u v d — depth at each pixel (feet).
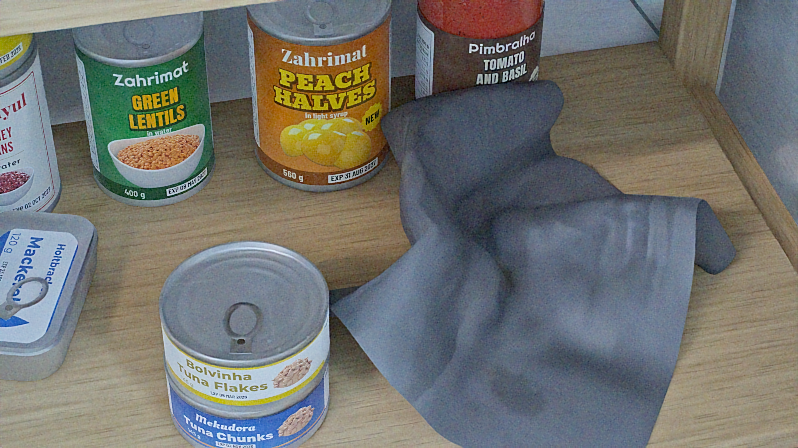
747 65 3.669
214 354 2.574
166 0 1.888
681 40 3.487
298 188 3.221
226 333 2.602
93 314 2.964
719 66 3.567
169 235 3.121
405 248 3.102
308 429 2.738
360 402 2.815
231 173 3.257
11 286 2.897
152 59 2.942
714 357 2.903
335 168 3.181
